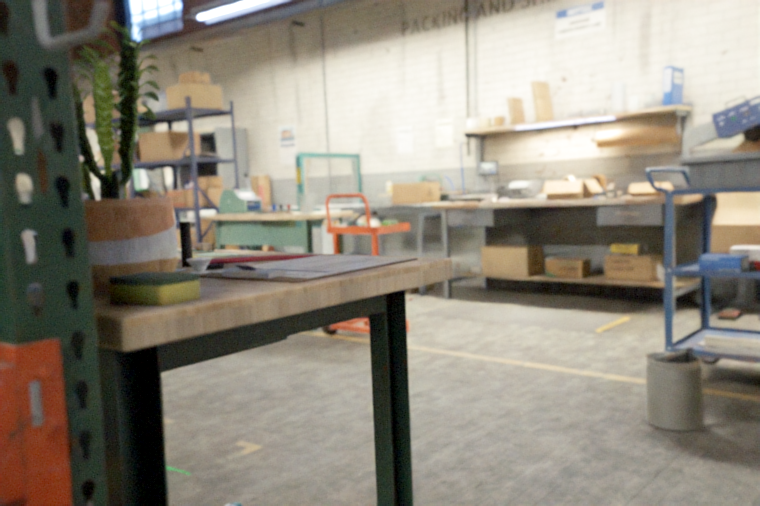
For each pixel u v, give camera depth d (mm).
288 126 8452
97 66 943
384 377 1245
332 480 2451
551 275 5920
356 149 7800
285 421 3098
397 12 7246
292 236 5054
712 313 5124
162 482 902
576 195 5470
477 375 3713
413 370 3864
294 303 947
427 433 2872
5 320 669
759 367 3710
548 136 6327
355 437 2859
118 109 992
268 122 8673
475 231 6918
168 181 10159
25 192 11776
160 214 955
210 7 7730
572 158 6206
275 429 3000
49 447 683
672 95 5361
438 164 7115
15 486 662
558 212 6271
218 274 1111
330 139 8037
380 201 7659
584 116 5749
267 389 3615
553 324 4909
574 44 6097
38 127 668
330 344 4608
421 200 6513
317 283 981
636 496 2261
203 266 1153
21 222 659
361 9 7543
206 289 959
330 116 7998
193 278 863
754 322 4814
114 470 861
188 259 1150
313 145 8222
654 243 5840
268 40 8508
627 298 5941
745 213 5089
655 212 5035
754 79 5285
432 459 2600
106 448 868
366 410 3199
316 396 3451
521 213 6251
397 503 1334
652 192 5103
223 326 857
